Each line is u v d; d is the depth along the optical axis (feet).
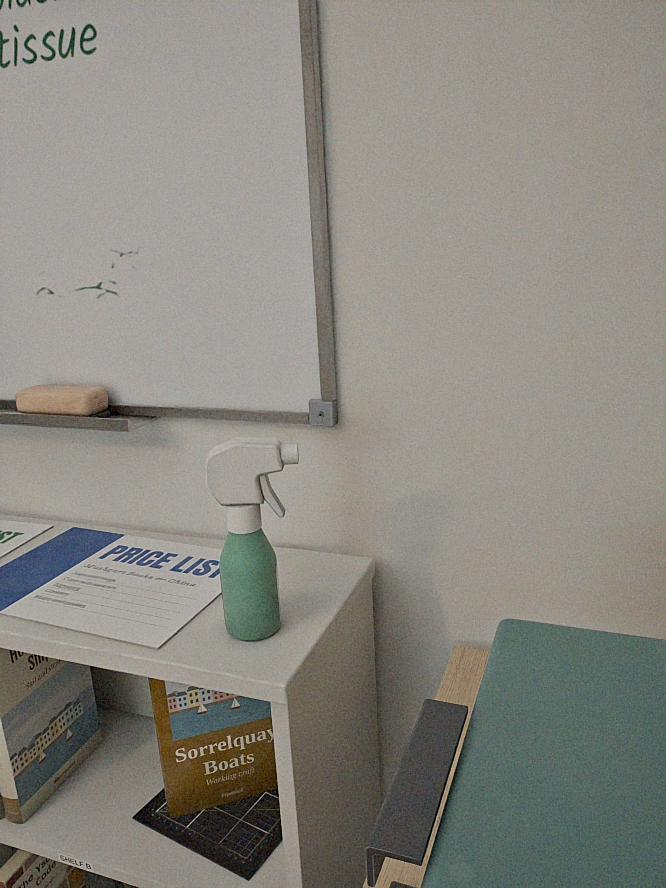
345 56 2.396
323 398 2.725
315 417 2.757
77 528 3.257
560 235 2.327
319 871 2.500
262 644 2.299
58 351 3.123
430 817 1.115
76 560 2.938
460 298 2.497
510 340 2.479
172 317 2.874
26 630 2.454
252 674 2.149
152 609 2.528
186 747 2.829
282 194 2.569
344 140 2.477
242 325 2.776
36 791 2.981
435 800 1.147
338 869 2.695
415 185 2.439
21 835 2.869
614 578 2.596
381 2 2.310
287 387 2.787
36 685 2.945
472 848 1.072
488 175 2.350
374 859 1.079
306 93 2.418
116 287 2.925
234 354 2.825
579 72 2.176
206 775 2.892
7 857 3.288
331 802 2.576
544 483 2.584
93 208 2.855
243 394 2.864
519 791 1.173
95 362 3.071
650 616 2.591
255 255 2.673
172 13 2.517
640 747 1.254
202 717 2.816
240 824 2.852
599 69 2.156
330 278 2.639
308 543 3.009
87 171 2.816
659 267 2.254
